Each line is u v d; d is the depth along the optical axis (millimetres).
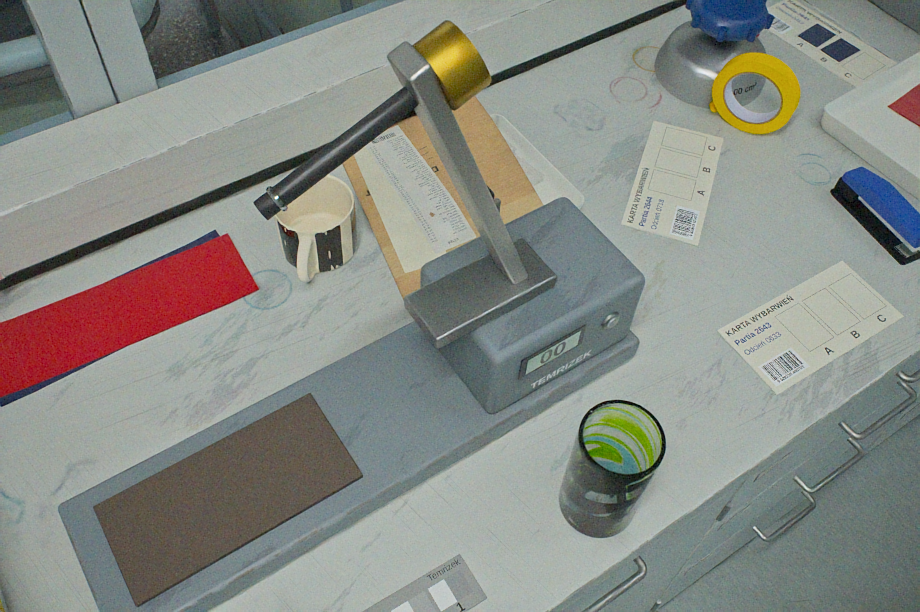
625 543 841
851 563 1759
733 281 1042
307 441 845
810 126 1215
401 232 1058
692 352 978
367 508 825
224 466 826
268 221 1076
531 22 1164
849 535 1795
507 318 814
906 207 1051
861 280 1046
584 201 1114
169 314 980
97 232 990
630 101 1235
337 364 907
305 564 818
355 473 826
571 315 820
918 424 1959
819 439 1224
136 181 970
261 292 1010
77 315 974
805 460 1300
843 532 1798
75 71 960
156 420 905
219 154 1012
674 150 1173
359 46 1084
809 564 1755
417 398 885
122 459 877
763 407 937
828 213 1115
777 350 981
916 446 1925
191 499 805
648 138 1186
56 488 856
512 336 802
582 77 1263
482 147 1123
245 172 1057
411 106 569
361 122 566
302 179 562
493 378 814
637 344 939
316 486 817
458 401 884
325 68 1057
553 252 865
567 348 851
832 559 1762
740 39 1168
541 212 897
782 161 1170
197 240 1050
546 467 887
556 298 830
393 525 844
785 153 1180
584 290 837
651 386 949
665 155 1167
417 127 1170
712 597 1708
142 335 962
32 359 938
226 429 857
